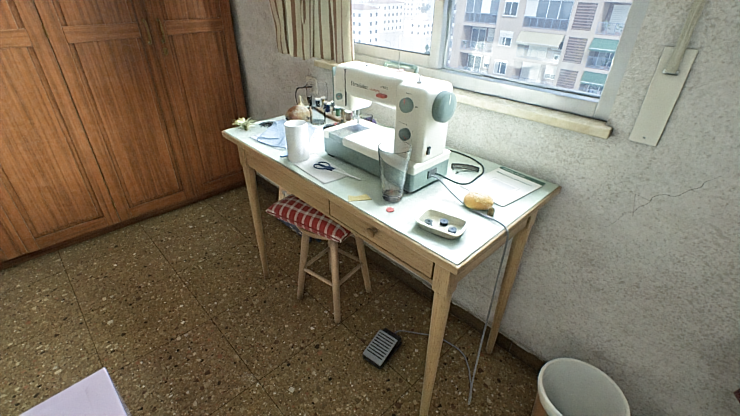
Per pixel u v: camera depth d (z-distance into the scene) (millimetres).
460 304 1604
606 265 1091
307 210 1378
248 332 1557
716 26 760
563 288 1219
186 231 2170
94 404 1004
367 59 1555
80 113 1792
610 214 1034
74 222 1958
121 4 1745
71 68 1706
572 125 997
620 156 967
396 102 977
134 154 2027
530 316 1355
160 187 2191
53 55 1647
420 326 1591
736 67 759
